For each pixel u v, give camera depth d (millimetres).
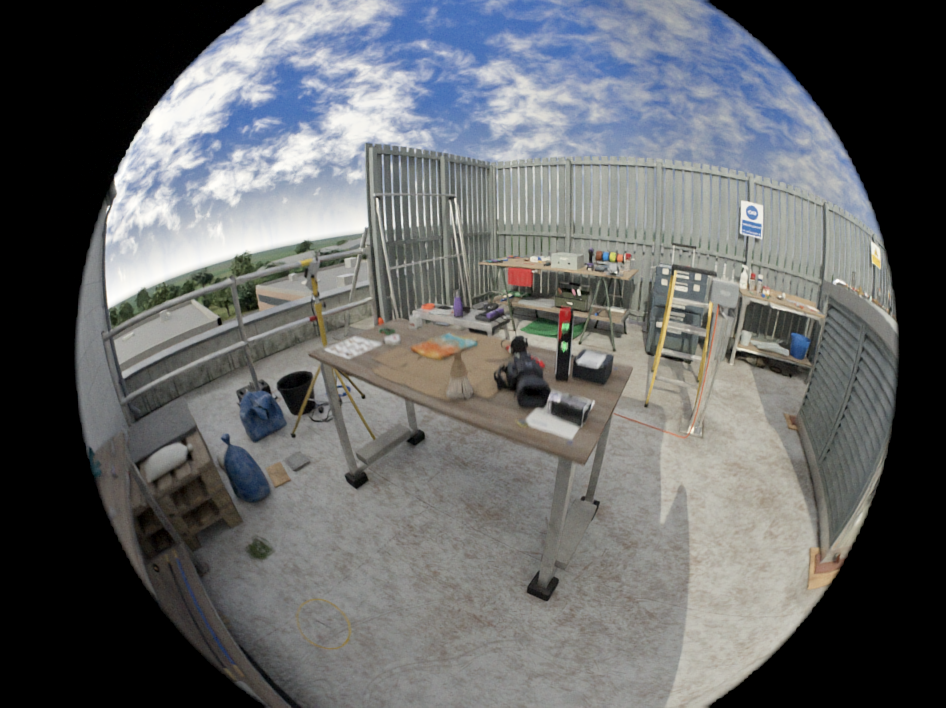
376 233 2996
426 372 1195
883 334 558
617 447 1963
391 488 1693
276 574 1066
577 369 1109
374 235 3013
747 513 1264
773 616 602
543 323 4247
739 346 2881
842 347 1195
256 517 1359
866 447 632
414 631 937
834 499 849
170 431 1238
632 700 551
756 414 2096
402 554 1295
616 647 813
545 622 975
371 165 2732
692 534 1254
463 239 3899
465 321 2786
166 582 554
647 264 3743
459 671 780
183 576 650
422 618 997
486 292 5006
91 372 789
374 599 1057
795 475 1379
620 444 1988
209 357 1879
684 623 824
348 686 639
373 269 3180
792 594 641
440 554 1307
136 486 794
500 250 4862
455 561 1273
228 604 801
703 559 1099
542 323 4239
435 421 2306
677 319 2968
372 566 1216
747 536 1127
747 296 2657
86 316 731
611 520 1437
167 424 1288
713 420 2113
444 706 624
